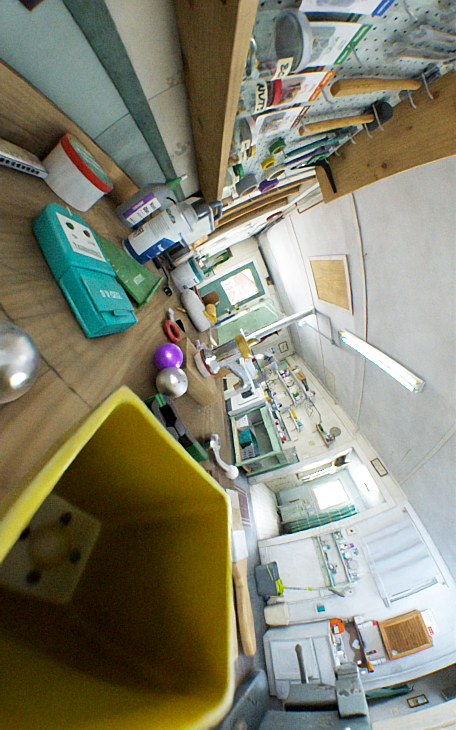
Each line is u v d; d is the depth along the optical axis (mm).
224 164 222
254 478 2971
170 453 65
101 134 130
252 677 69
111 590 51
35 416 76
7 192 67
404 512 1483
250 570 1572
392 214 676
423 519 1256
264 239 2969
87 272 128
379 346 1467
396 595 925
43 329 97
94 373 133
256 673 74
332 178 528
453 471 842
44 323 99
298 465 2766
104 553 67
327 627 912
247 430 3233
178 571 58
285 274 3012
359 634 765
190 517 82
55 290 114
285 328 4671
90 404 118
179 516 84
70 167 109
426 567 906
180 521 81
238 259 3530
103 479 73
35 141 75
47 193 112
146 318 261
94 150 141
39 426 77
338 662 618
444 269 563
